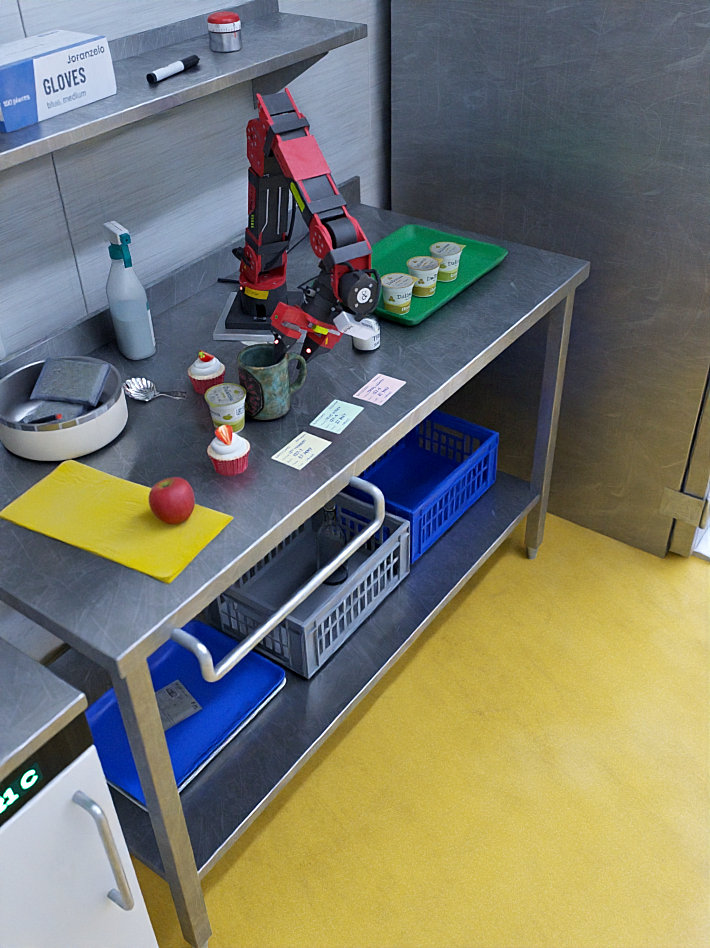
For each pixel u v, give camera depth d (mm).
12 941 1297
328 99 2310
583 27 2037
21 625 2080
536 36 2109
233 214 2176
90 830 1356
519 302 1986
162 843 1569
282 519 1447
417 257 2010
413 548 2281
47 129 1443
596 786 2085
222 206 2137
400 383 1743
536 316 1985
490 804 2057
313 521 2374
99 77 1543
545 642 2423
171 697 1960
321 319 1619
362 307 1576
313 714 1953
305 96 2237
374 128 2506
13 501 1493
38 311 1822
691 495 2495
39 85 1451
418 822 2027
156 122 1897
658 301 2261
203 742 1878
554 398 2319
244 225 2220
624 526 2679
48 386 1650
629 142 2106
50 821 1273
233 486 1514
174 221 2032
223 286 2083
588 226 2270
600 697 2279
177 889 1651
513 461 2805
